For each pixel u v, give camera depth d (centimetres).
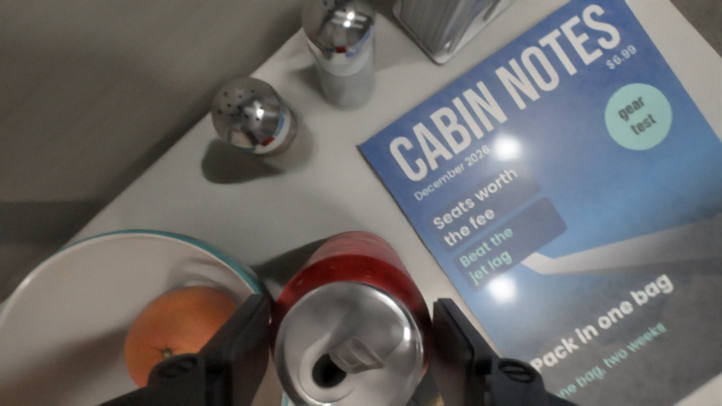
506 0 21.1
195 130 21.6
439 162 21.1
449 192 21.1
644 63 21.1
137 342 16.4
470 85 21.1
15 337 15.6
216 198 21.6
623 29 21.1
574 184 21.1
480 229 21.1
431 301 21.6
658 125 21.1
